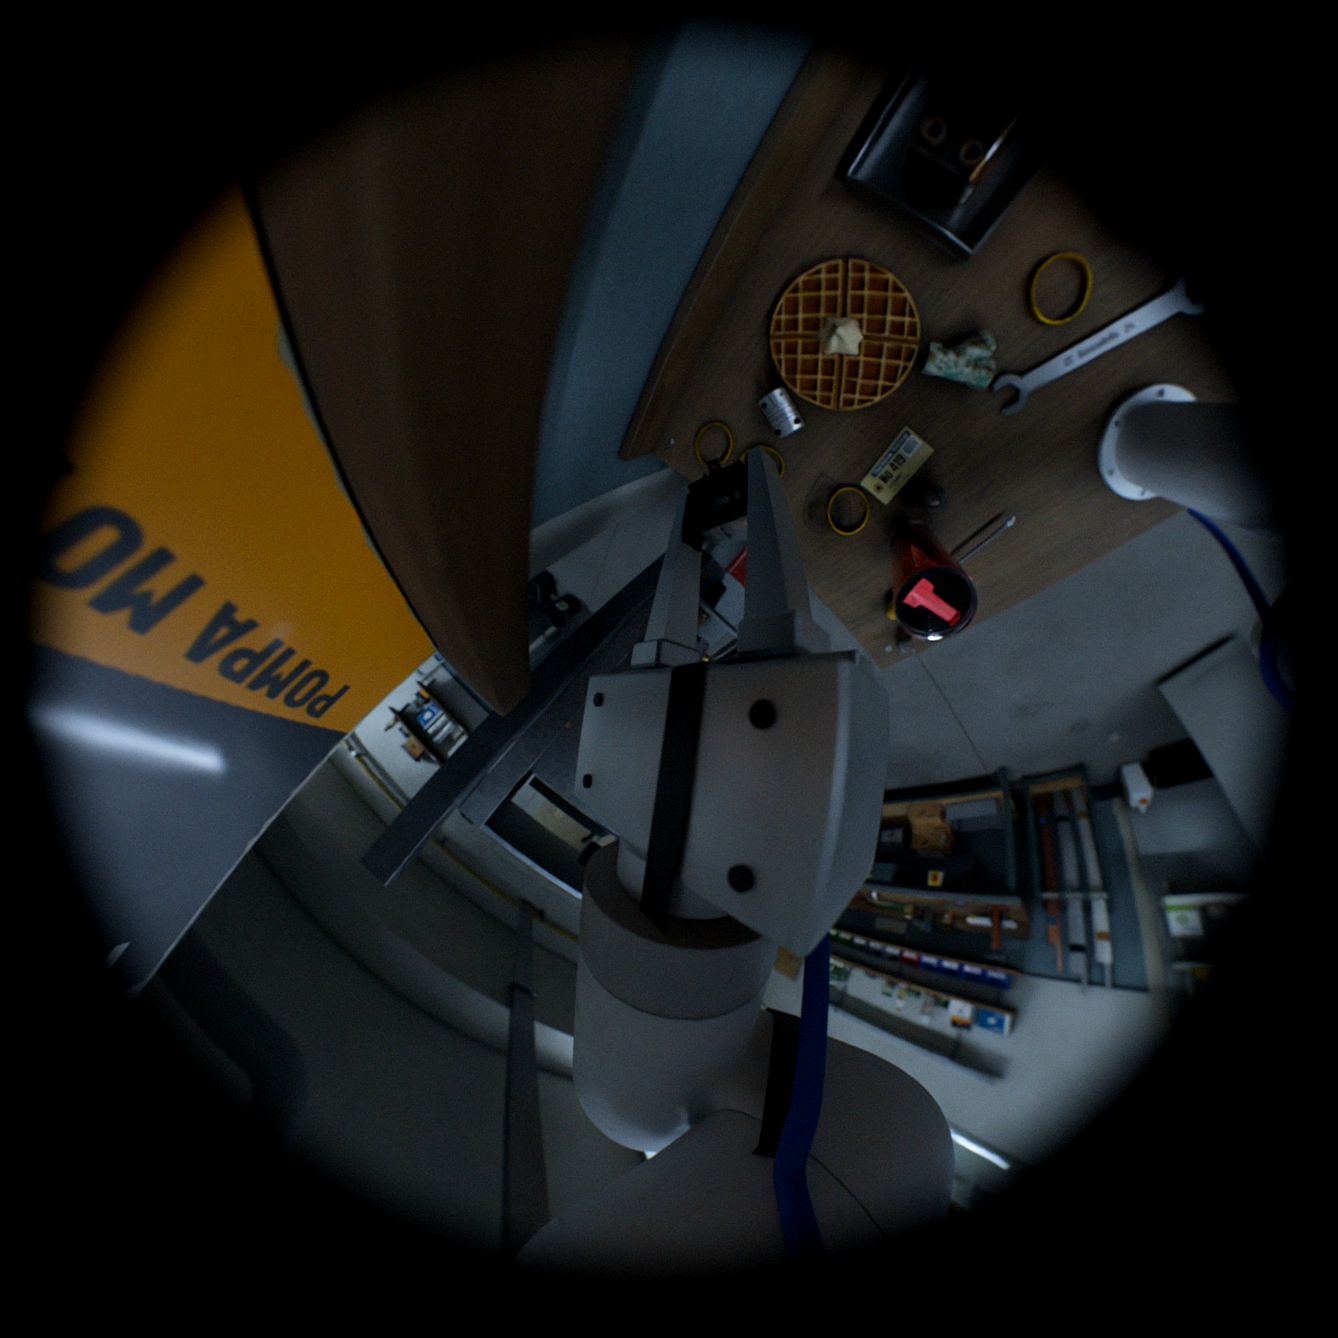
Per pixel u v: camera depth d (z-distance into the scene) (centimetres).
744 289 20.3
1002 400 14.2
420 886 143.1
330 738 5.2
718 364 28.9
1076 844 65.5
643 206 8.8
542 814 449.7
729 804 5.5
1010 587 24.9
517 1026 63.3
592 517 49.1
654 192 8.0
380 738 199.0
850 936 145.0
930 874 114.2
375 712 204.9
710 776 6.2
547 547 43.6
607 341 19.8
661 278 16.2
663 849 6.5
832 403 24.9
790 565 8.2
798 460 33.2
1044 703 80.6
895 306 14.1
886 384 20.1
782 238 14.1
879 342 17.4
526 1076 41.4
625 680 10.3
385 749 197.8
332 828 111.3
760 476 9.4
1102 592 44.4
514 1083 36.5
